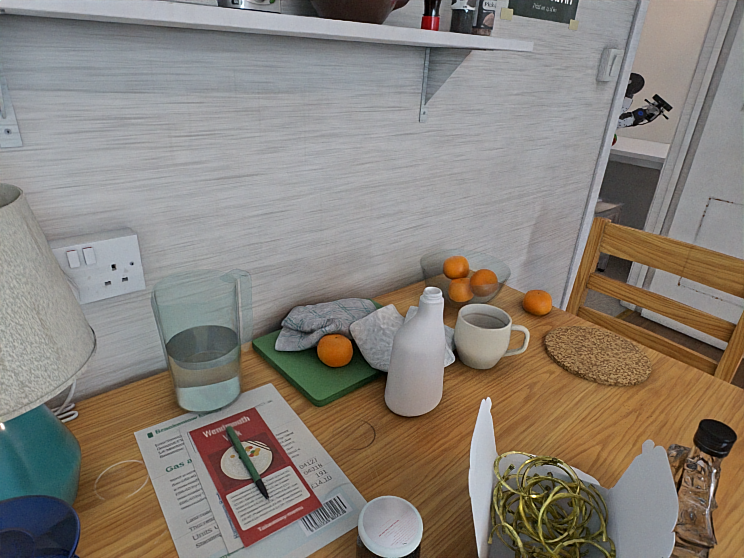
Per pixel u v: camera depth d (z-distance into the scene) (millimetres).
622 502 475
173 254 758
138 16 462
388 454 659
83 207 650
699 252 1102
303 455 648
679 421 753
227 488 590
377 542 452
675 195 2394
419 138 1023
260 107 764
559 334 959
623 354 904
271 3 592
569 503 485
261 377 797
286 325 867
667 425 743
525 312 1054
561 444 694
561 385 821
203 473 610
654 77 3403
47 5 415
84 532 531
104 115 627
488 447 507
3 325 398
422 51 942
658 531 391
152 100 658
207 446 650
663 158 2878
